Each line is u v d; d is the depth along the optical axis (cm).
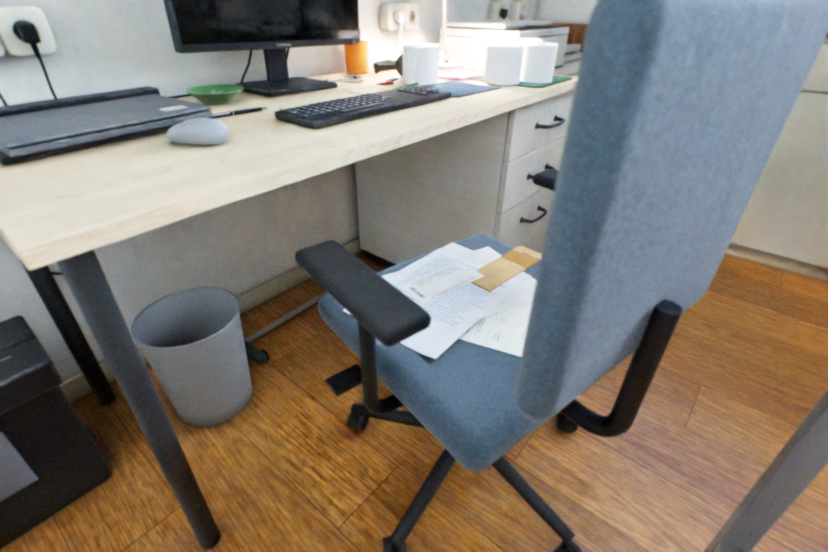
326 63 144.5
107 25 97.3
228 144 74.7
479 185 132.2
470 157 130.2
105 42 98.1
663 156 35.2
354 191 176.3
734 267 180.5
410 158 146.0
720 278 173.4
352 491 98.1
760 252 182.3
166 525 91.7
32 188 57.3
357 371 79.8
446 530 91.0
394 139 79.9
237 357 109.0
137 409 64.8
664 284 50.7
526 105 118.6
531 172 137.1
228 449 107.2
